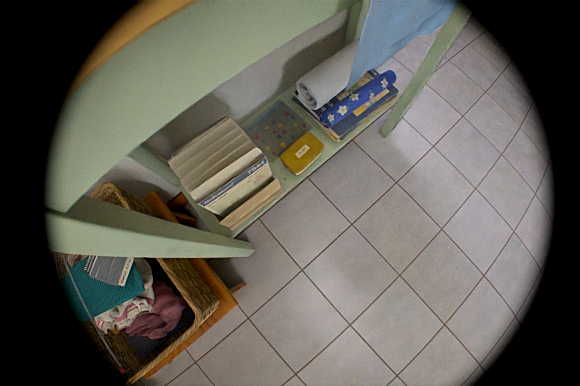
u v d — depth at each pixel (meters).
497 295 0.759
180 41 0.109
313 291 0.776
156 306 0.429
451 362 0.703
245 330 0.743
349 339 0.734
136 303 0.369
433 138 0.926
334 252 0.809
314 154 0.617
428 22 0.228
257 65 0.583
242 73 0.569
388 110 0.962
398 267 0.794
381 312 0.755
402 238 0.820
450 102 0.976
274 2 0.128
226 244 0.495
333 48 0.750
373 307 0.760
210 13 0.108
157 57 0.107
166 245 0.272
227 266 0.798
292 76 0.725
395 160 0.900
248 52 0.147
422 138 0.926
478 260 0.795
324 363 0.714
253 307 0.763
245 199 0.547
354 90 0.681
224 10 0.111
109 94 0.102
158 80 0.118
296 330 0.743
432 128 0.939
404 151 0.910
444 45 0.479
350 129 0.654
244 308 0.762
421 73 0.587
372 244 0.816
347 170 0.889
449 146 0.917
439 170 0.889
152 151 0.506
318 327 0.745
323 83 0.584
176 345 0.370
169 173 0.582
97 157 0.124
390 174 0.885
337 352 0.723
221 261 0.802
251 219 0.618
